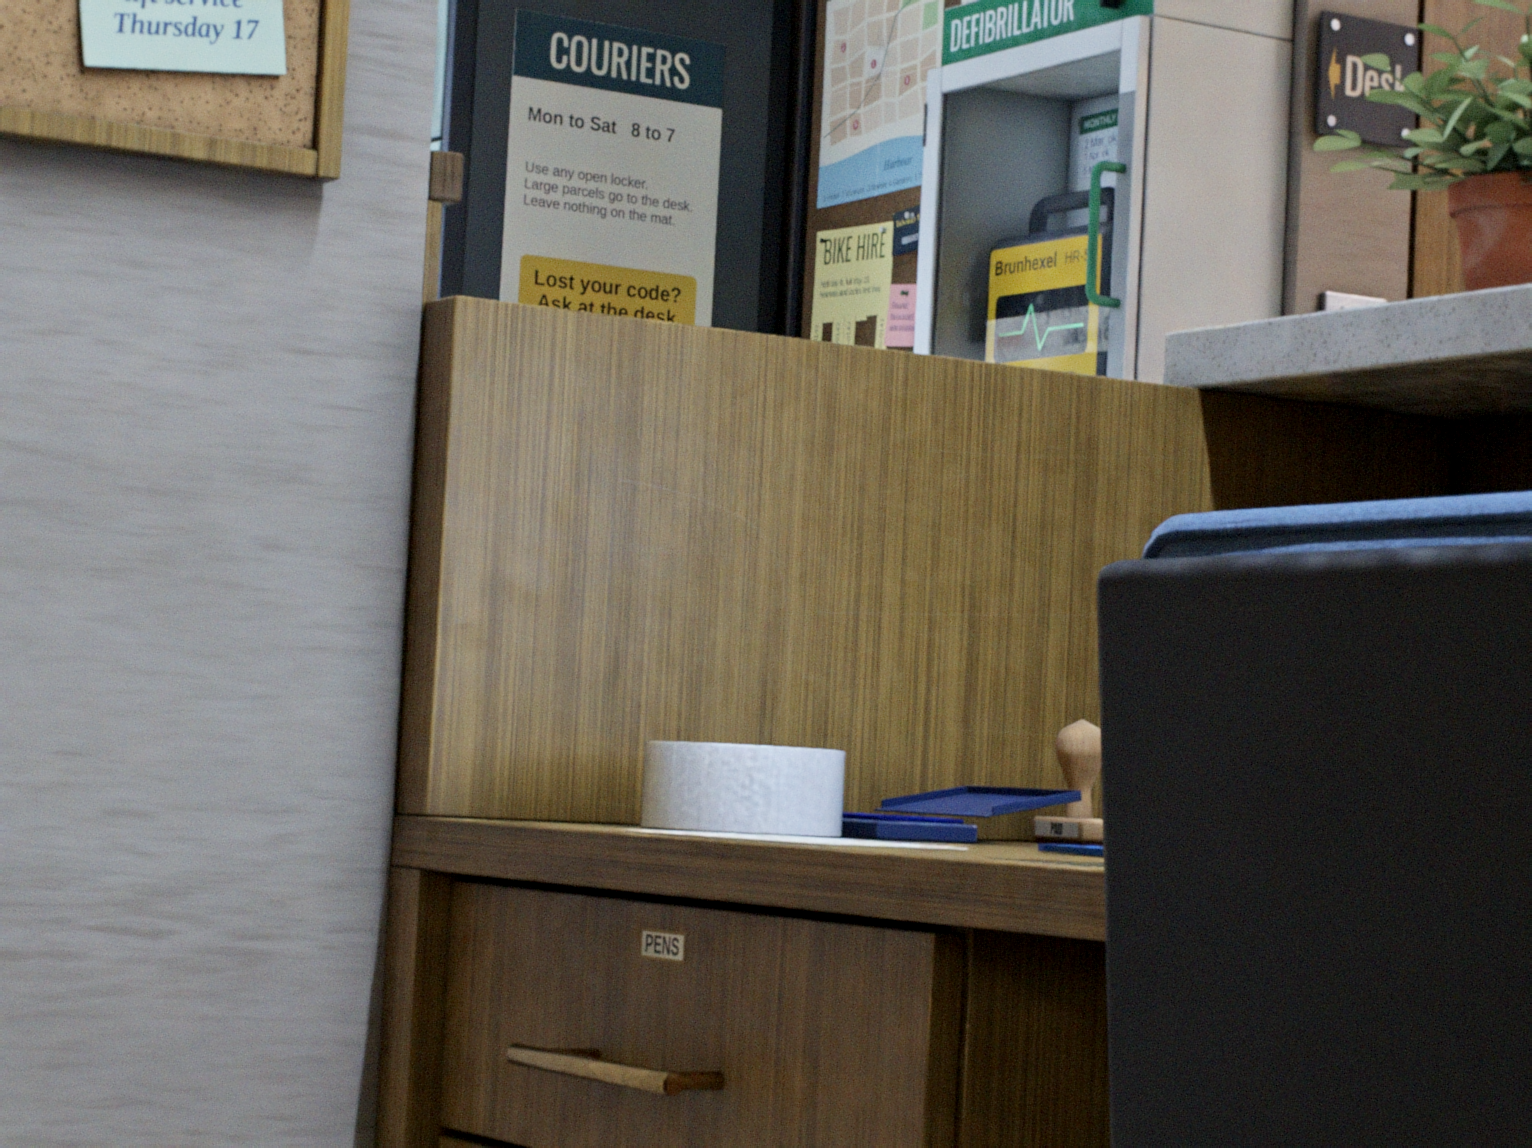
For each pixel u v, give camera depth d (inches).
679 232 181.12
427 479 82.77
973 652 89.33
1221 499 93.42
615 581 84.20
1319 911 48.21
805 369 87.02
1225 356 92.25
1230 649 49.75
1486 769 45.39
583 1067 72.25
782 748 78.33
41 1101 78.40
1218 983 50.08
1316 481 95.06
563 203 177.78
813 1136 67.97
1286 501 94.52
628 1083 70.69
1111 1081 52.28
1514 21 156.75
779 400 86.62
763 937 70.04
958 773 89.01
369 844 82.54
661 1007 73.23
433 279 83.79
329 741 82.10
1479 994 45.56
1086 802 87.70
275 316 81.67
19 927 78.24
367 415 82.78
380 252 83.05
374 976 82.53
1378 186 152.32
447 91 175.35
